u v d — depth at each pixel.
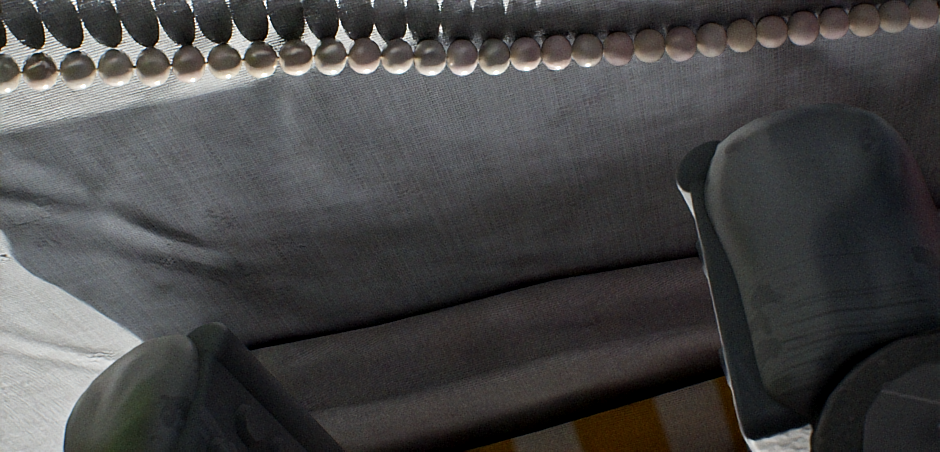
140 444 0.084
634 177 0.196
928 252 0.068
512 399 0.213
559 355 0.208
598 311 0.215
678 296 0.216
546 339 0.215
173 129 0.166
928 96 0.192
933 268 0.067
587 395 0.218
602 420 0.212
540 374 0.209
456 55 0.159
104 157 0.168
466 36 0.161
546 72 0.170
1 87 0.146
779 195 0.072
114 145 0.167
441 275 0.210
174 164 0.172
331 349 0.216
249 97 0.163
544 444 0.214
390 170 0.182
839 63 0.180
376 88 0.166
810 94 0.185
